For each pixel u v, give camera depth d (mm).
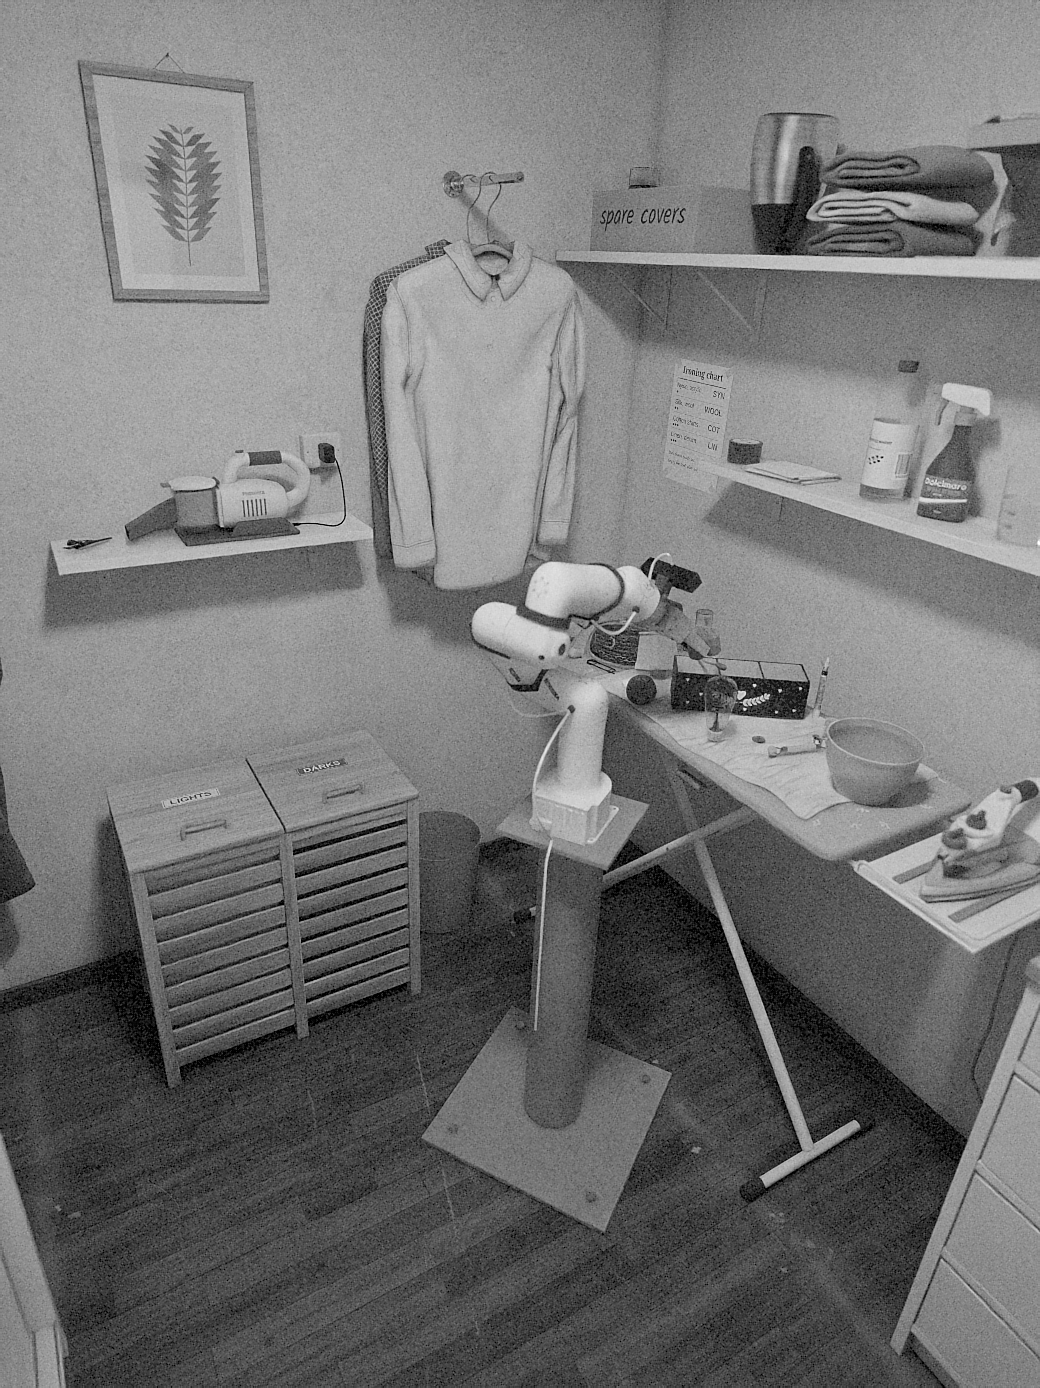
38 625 1859
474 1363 1513
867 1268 1683
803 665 2025
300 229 1811
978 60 1445
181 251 1715
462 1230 1720
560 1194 1781
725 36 1884
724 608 2220
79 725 1985
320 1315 1573
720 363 2075
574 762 1543
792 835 1477
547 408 2041
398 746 2450
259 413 1914
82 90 1549
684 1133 1930
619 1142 1891
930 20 1501
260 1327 1552
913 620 1750
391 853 2043
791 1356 1542
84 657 1932
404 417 1865
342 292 1901
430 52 1802
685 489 2264
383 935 2156
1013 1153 1266
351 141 1794
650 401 2319
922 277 1599
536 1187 1792
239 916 1919
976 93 1458
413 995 2260
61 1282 1606
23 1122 1894
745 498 2086
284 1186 1787
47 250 1614
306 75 1709
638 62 2027
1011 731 1614
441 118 1862
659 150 2118
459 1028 2170
